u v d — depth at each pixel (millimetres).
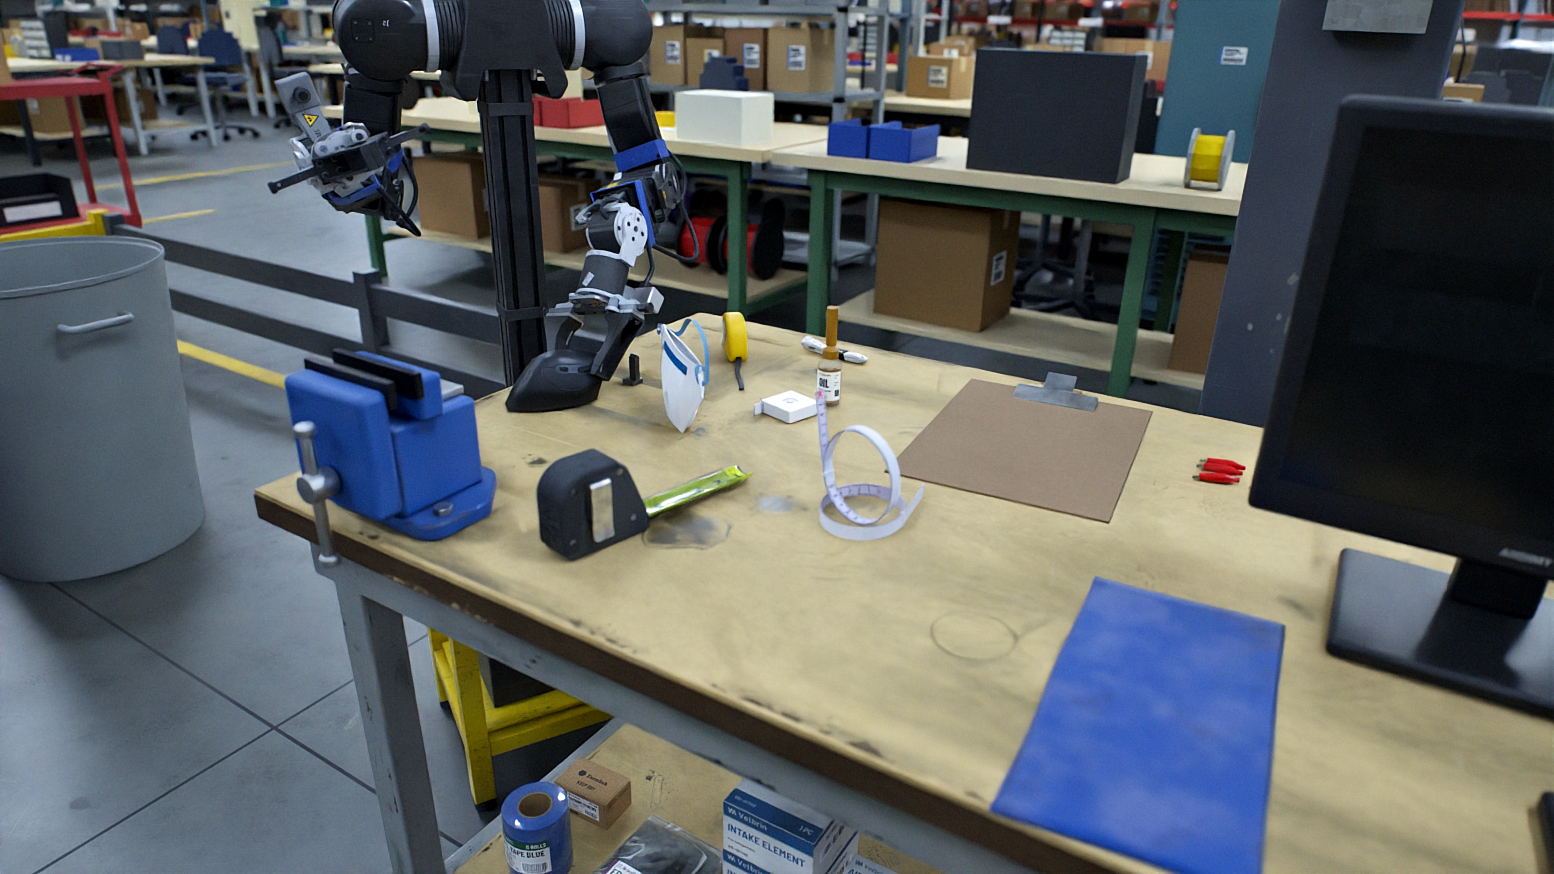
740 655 713
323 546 835
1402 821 572
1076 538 883
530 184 1343
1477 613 751
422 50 1206
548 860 1146
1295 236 1269
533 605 767
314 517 892
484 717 1489
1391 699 677
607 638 729
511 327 1403
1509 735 643
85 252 2322
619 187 1252
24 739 1676
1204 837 555
